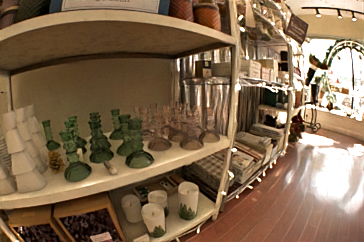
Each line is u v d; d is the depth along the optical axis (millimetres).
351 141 1054
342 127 1366
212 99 965
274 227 471
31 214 208
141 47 481
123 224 485
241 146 875
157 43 448
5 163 191
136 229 466
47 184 226
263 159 821
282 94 1150
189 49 549
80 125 563
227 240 472
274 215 541
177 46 500
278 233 431
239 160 714
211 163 752
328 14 1114
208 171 701
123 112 664
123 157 372
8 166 197
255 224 522
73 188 232
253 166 722
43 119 459
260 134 1088
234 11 345
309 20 1615
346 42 985
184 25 275
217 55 895
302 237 350
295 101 1139
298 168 877
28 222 179
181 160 367
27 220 183
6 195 143
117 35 326
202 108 931
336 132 1479
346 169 627
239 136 988
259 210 601
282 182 772
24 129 228
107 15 190
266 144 800
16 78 339
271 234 440
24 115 229
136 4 215
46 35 194
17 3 110
